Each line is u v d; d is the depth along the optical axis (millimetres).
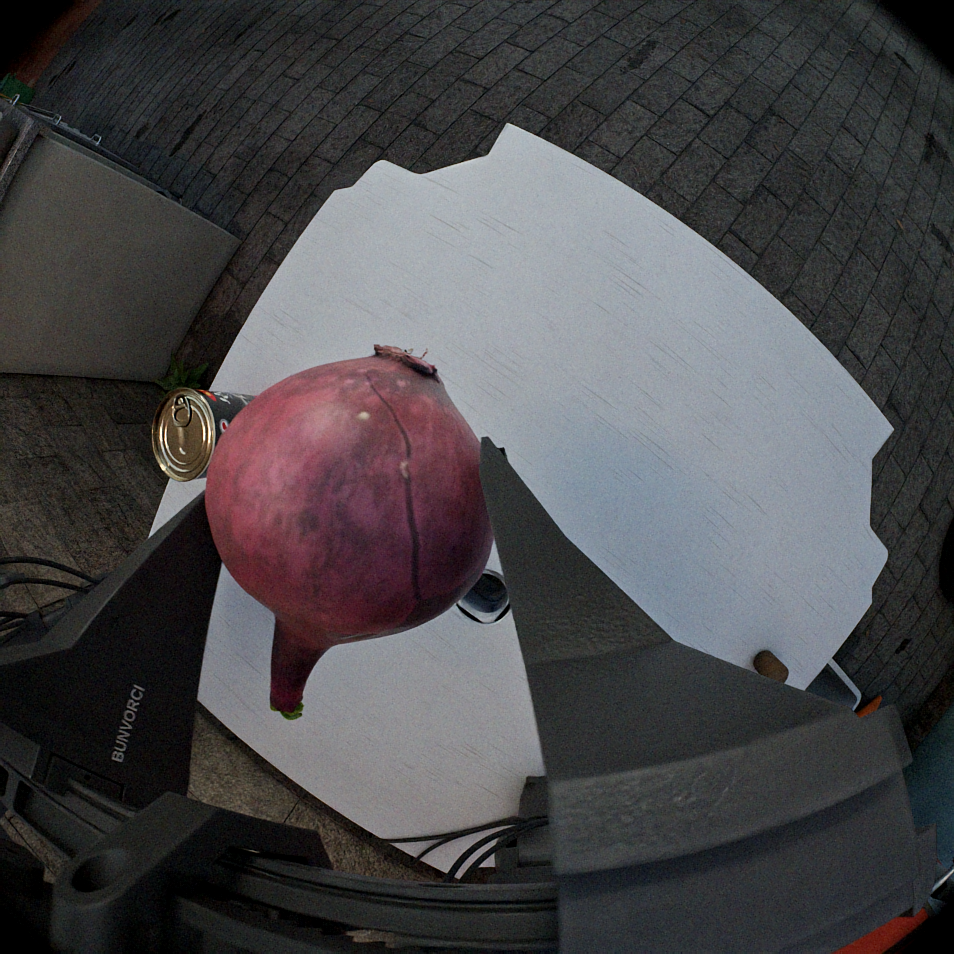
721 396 332
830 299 928
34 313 646
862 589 326
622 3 856
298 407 79
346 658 412
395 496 78
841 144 819
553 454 359
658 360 337
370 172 350
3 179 344
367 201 355
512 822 352
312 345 379
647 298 332
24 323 632
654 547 356
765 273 957
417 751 415
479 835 422
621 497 355
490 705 395
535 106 985
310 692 426
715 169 933
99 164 551
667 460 346
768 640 348
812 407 318
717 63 853
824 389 314
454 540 87
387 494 78
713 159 928
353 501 75
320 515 74
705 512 345
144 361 1130
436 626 393
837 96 773
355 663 411
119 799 55
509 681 389
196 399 287
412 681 404
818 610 336
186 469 296
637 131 952
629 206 322
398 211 352
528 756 397
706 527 347
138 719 68
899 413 925
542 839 291
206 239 1028
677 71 888
